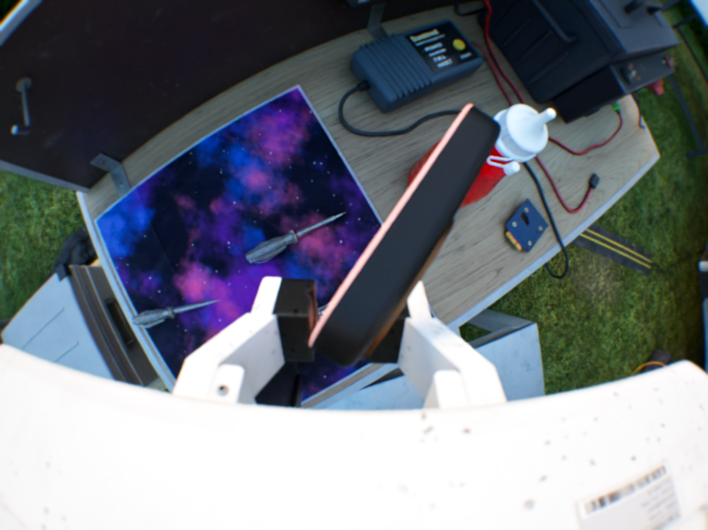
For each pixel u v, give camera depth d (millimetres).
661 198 1406
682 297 1454
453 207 67
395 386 583
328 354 69
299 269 431
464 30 458
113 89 257
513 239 457
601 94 340
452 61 400
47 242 1000
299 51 419
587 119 490
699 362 1535
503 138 232
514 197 469
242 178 420
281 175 426
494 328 743
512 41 421
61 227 1028
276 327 79
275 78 423
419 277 68
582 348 1314
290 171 427
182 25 242
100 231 393
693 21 1455
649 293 1391
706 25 621
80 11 132
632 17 248
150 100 323
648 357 1406
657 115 1411
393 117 445
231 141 417
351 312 63
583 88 365
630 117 510
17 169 218
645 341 1396
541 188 469
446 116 454
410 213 66
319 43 423
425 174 68
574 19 284
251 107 421
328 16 364
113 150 356
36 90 163
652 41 253
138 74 266
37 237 994
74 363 465
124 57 227
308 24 362
